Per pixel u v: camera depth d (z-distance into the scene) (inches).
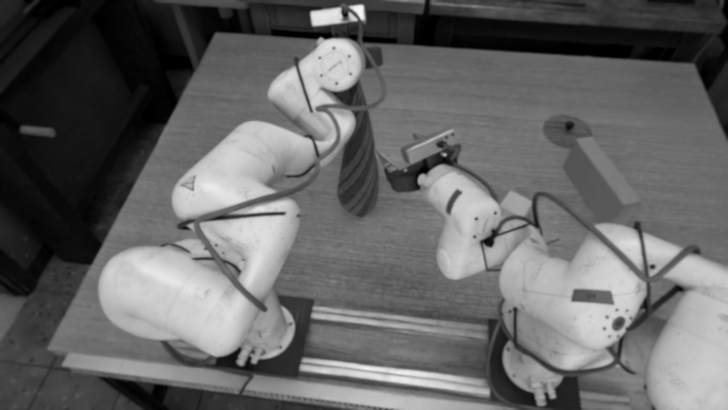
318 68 27.85
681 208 51.45
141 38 86.16
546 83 63.78
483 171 54.85
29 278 78.79
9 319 77.17
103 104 93.01
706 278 19.41
